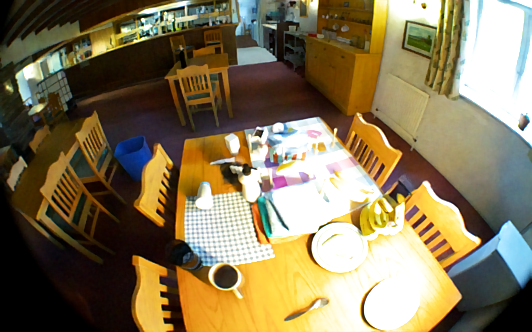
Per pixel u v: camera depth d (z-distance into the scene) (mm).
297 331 214
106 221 868
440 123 1476
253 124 2328
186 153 814
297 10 4475
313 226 497
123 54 3355
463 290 315
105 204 1011
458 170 1244
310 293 324
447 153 1396
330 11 3059
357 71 2173
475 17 978
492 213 737
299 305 291
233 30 4177
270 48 5704
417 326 136
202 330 179
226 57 2442
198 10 4809
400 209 468
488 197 835
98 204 763
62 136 745
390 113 2130
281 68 4330
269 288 339
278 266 404
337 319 239
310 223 497
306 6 3932
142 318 112
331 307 277
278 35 4539
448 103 1356
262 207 570
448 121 1374
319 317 252
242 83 3516
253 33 8218
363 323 210
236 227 516
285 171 693
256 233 503
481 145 998
